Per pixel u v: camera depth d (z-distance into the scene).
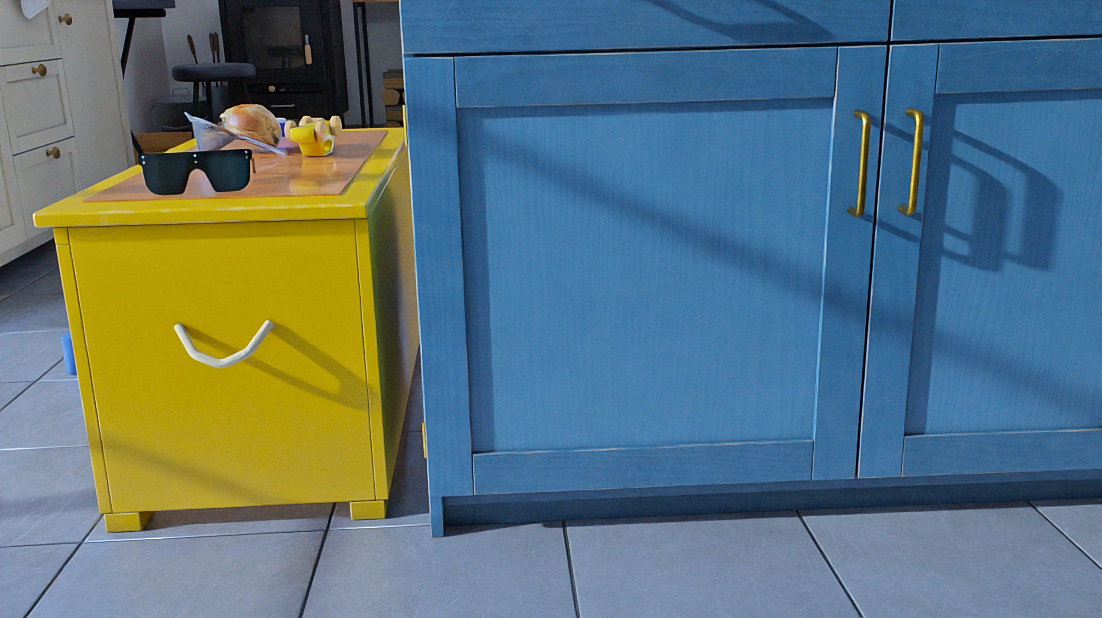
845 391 1.362
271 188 1.427
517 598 1.266
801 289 1.324
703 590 1.274
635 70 1.226
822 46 1.240
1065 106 1.274
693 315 1.326
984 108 1.269
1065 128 1.282
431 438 1.348
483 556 1.363
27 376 2.076
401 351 1.734
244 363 1.387
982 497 1.475
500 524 1.445
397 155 1.773
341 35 5.284
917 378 1.369
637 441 1.374
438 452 1.355
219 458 1.424
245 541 1.416
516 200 1.270
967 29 1.234
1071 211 1.314
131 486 1.429
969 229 1.313
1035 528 1.407
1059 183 1.302
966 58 1.244
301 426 1.418
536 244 1.288
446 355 1.316
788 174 1.280
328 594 1.283
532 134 1.248
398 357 1.678
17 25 2.840
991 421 1.394
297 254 1.347
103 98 3.439
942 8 1.225
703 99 1.240
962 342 1.358
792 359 1.352
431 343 1.310
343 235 1.344
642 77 1.228
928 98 1.255
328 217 1.324
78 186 3.183
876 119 1.259
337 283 1.362
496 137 1.246
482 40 1.206
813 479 1.397
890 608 1.230
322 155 1.710
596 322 1.322
